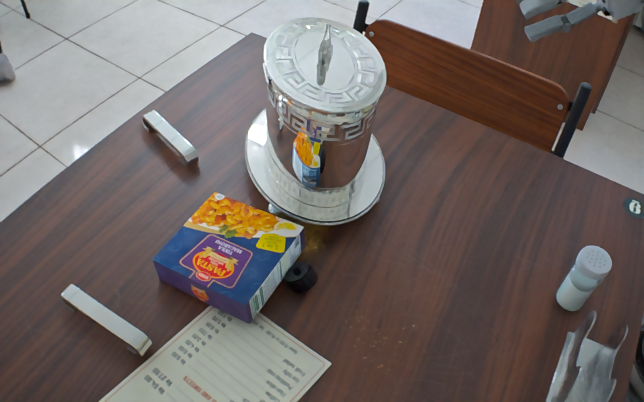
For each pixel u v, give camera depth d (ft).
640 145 7.387
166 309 1.964
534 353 2.026
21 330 1.746
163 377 1.743
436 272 2.288
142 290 2.007
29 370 1.633
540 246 2.464
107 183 2.389
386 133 2.929
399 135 2.931
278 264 2.036
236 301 1.874
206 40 7.885
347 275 2.221
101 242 2.139
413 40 3.335
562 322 2.151
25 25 7.684
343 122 2.071
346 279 2.205
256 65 3.242
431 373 1.922
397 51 3.406
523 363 1.987
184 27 8.090
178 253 2.023
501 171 2.823
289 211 2.293
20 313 1.799
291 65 2.198
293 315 2.041
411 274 2.265
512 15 7.073
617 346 1.835
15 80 6.633
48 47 7.301
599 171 6.823
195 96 2.952
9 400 1.520
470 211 2.582
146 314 1.930
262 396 1.759
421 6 9.550
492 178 2.774
